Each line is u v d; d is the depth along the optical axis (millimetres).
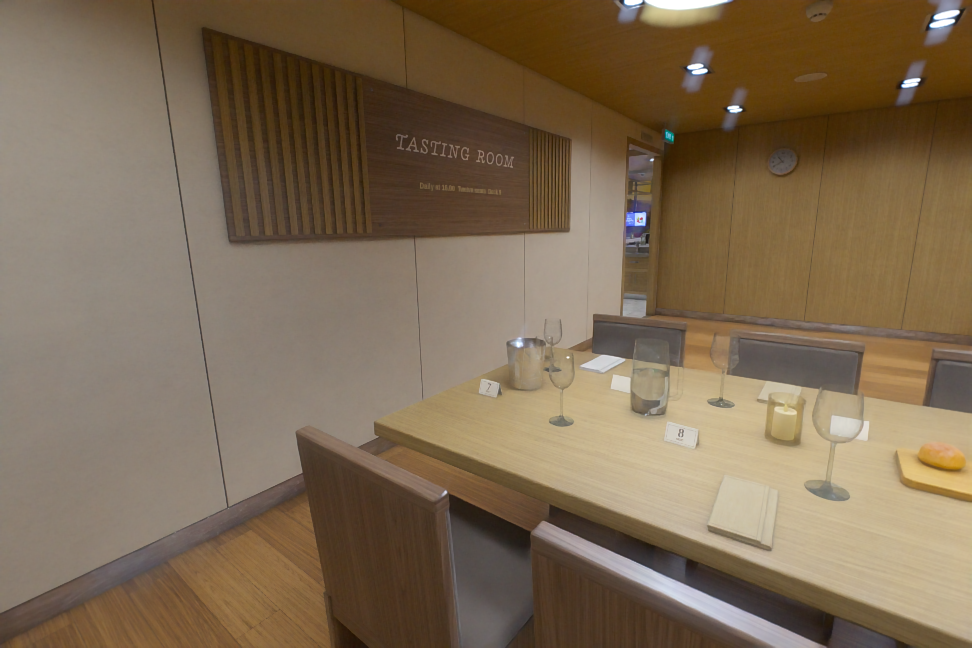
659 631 534
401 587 846
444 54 2715
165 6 1605
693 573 1682
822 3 2441
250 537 1935
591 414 1305
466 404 1398
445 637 791
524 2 2416
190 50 1681
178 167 1692
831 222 5180
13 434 1413
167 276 1702
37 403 1450
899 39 2972
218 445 1921
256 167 1897
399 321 2658
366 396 2522
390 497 793
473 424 1254
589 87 3927
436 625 800
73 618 1532
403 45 2465
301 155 2041
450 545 783
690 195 6032
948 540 759
